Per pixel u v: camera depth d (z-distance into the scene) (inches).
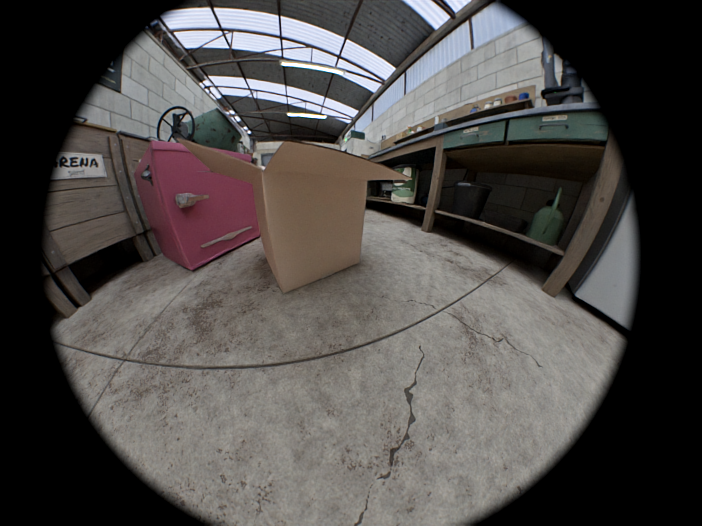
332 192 11.97
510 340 6.49
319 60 51.78
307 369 6.76
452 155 27.41
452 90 28.98
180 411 2.64
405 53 35.37
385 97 72.13
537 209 18.97
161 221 11.29
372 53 41.16
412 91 46.85
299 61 43.19
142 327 5.49
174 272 13.81
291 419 4.15
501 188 28.27
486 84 17.11
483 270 18.07
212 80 54.29
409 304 12.10
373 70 55.49
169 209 9.99
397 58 40.75
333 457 2.78
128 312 5.83
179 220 11.56
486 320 9.03
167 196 9.38
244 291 12.65
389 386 5.82
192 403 3.28
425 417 3.98
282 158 5.39
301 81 74.89
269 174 7.94
